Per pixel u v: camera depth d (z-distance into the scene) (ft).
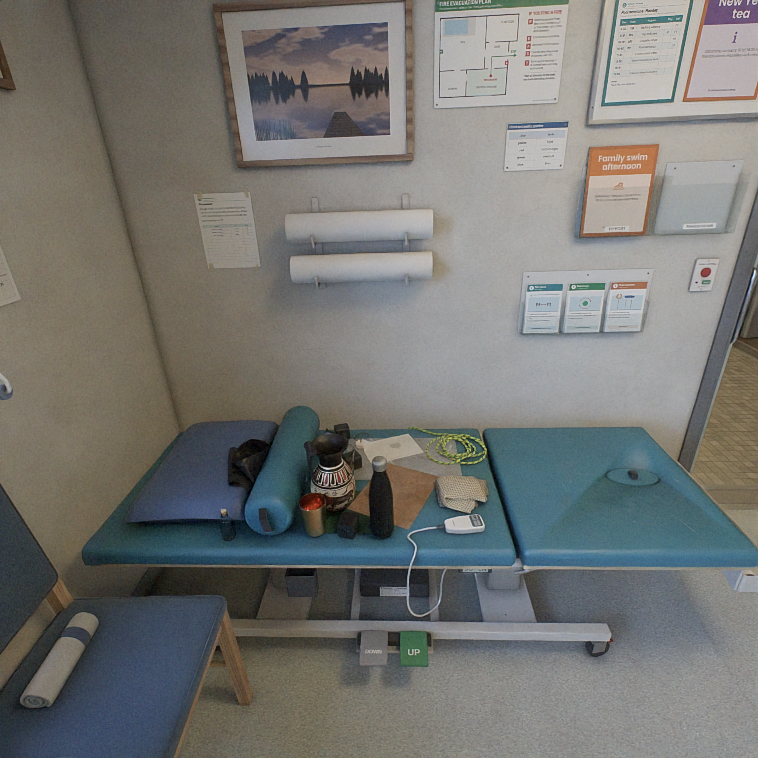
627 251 5.593
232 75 4.949
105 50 4.926
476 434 5.914
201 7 4.730
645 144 5.094
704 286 5.694
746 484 7.639
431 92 4.967
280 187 5.444
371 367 6.405
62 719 3.228
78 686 3.452
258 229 5.663
